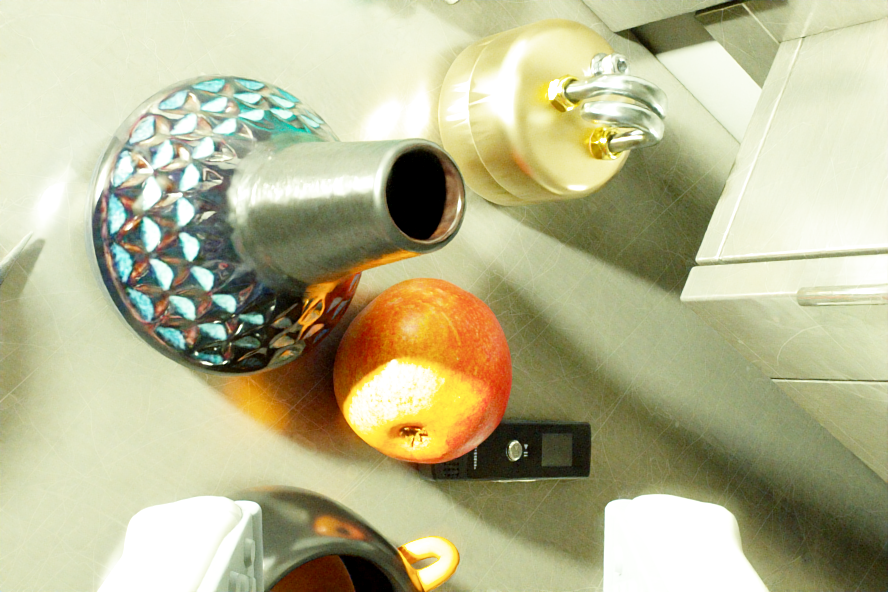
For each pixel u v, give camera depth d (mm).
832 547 728
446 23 572
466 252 573
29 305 451
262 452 505
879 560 755
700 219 671
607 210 629
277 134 422
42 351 453
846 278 487
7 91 449
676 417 653
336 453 526
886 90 530
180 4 492
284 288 418
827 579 723
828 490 728
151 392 477
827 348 531
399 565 467
